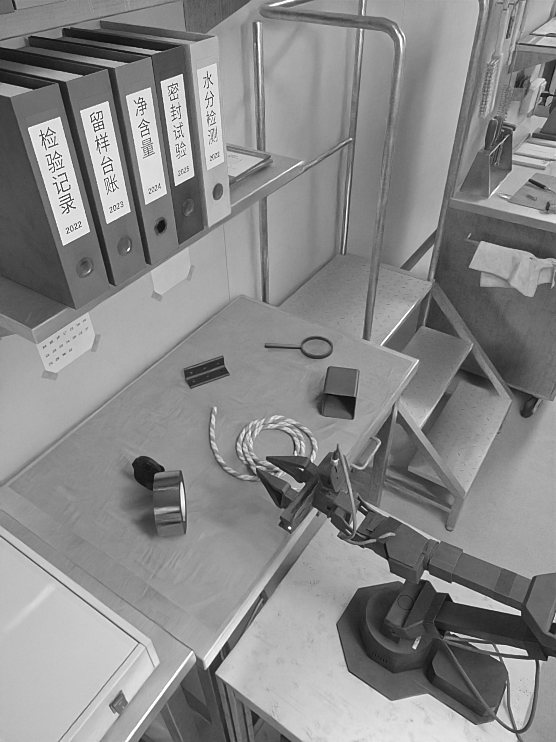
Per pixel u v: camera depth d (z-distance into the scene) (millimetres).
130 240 922
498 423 2070
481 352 2129
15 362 1176
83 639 805
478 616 851
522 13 1956
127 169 877
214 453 1258
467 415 2102
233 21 1354
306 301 1980
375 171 2407
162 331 1559
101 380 1421
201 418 1350
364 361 1501
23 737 714
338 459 825
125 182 869
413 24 2199
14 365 1176
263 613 1076
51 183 764
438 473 1819
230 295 1789
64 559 999
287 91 1648
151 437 1306
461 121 1688
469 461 1937
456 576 785
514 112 2400
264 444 1286
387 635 956
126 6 783
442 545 822
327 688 975
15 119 693
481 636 834
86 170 804
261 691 973
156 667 860
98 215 849
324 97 1835
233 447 1280
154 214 943
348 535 877
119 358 1448
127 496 1182
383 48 2059
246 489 1192
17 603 846
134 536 1110
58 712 734
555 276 1955
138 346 1495
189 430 1321
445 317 2306
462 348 2086
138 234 934
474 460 1940
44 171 748
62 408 1340
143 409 1376
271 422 1327
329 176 2066
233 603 1005
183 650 878
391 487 2102
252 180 1256
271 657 1015
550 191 2025
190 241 1091
